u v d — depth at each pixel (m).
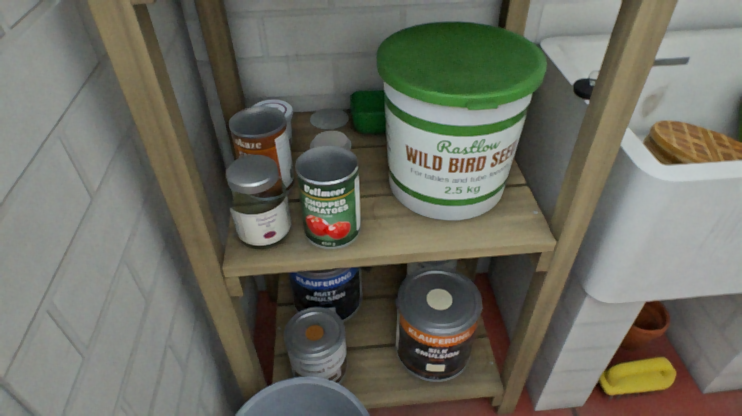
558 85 0.746
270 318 1.148
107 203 0.462
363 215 0.678
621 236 0.618
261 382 0.822
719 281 0.683
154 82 0.437
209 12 0.714
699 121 0.943
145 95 0.444
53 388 0.359
